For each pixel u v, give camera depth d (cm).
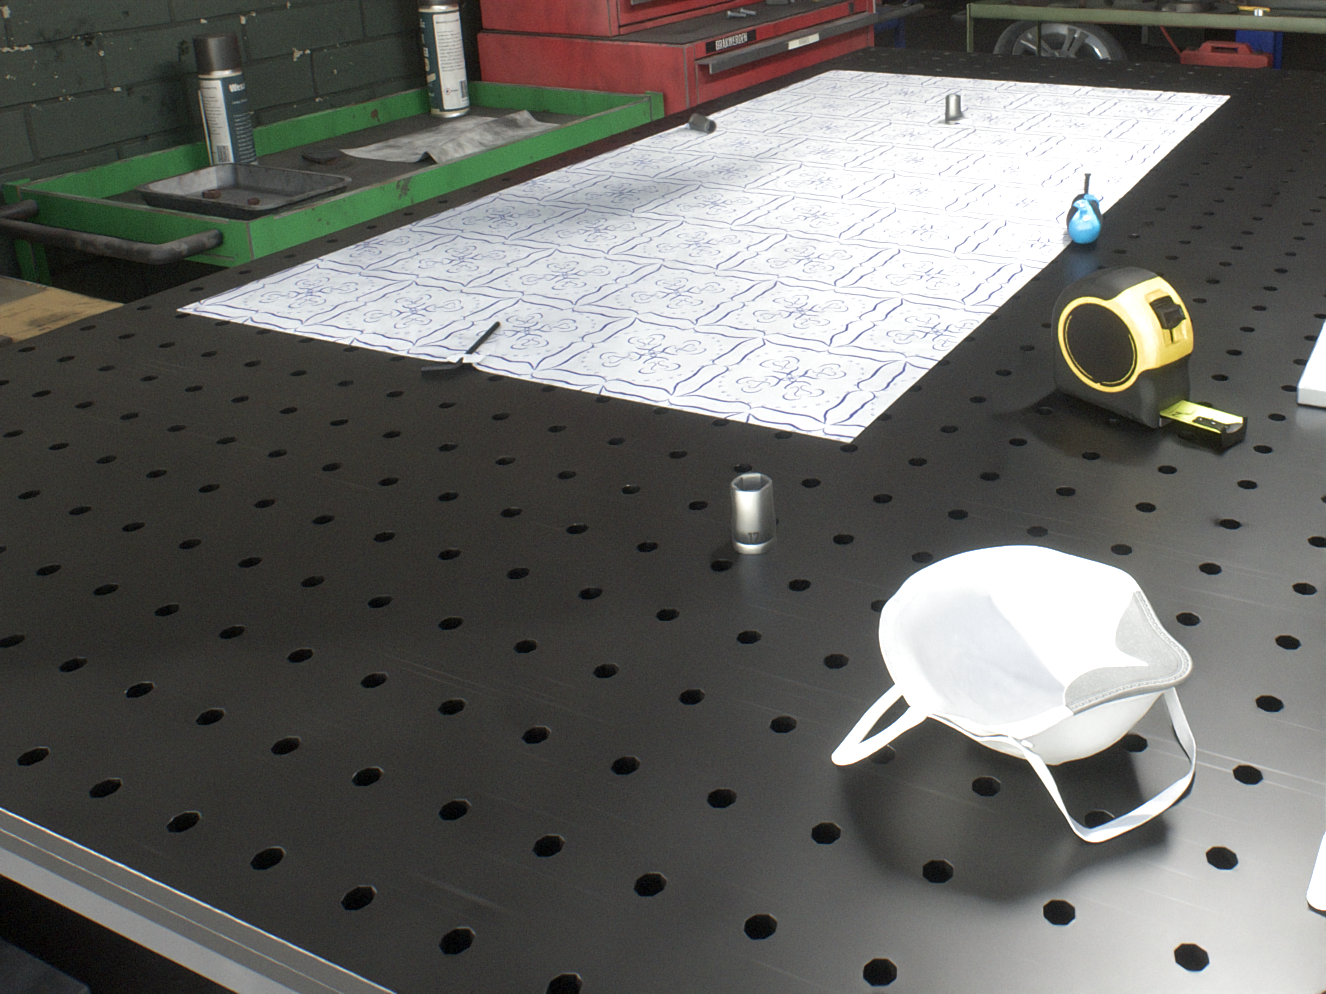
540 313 111.5
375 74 221.6
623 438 88.5
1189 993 45.7
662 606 69.2
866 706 61.0
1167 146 163.7
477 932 48.9
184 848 53.3
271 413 93.5
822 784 56.1
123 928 56.1
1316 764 56.6
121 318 112.8
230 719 61.0
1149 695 53.8
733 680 63.0
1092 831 52.9
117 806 55.7
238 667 64.9
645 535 76.2
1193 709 60.3
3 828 56.1
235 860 52.6
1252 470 82.2
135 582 72.5
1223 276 117.1
